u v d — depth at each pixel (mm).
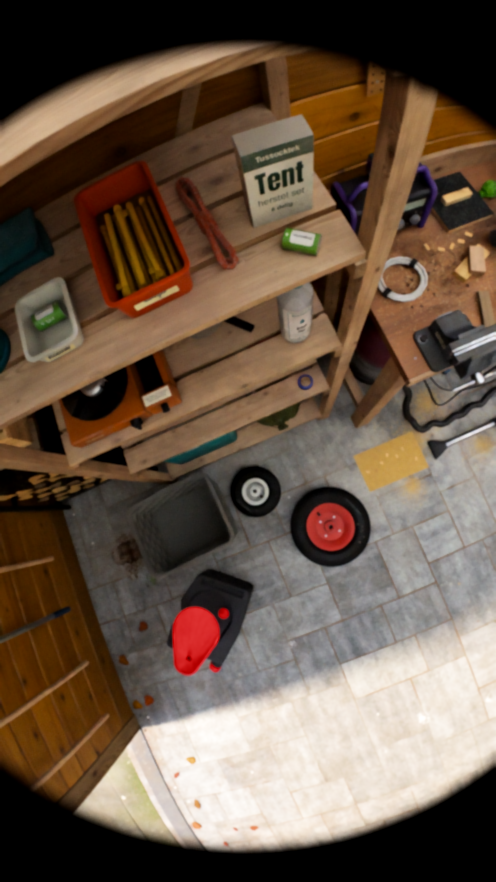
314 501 1736
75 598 1805
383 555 1728
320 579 1758
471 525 1681
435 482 1737
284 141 453
